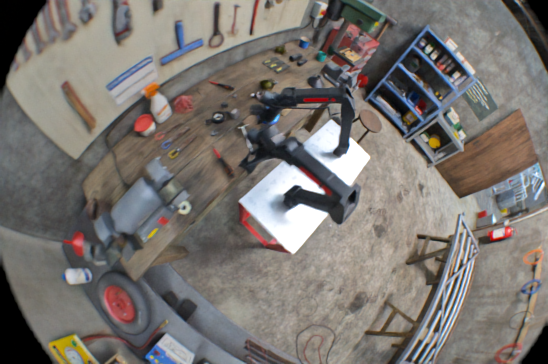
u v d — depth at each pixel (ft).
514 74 2.416
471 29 3.043
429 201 7.848
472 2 1.940
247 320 4.415
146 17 1.279
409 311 5.570
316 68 4.330
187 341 2.047
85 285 1.659
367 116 5.844
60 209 1.567
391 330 5.119
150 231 2.097
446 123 6.413
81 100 1.239
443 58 4.910
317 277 5.390
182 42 2.096
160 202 1.975
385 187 7.277
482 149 5.796
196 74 3.092
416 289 6.009
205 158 2.827
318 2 3.577
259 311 4.609
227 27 2.598
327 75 4.214
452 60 4.913
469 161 6.833
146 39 1.575
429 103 7.371
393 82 7.417
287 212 2.782
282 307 4.807
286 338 4.425
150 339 1.787
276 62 4.018
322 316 4.935
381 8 5.451
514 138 3.798
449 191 8.736
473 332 2.352
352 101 2.226
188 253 4.668
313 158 1.775
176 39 2.013
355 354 4.523
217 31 2.458
